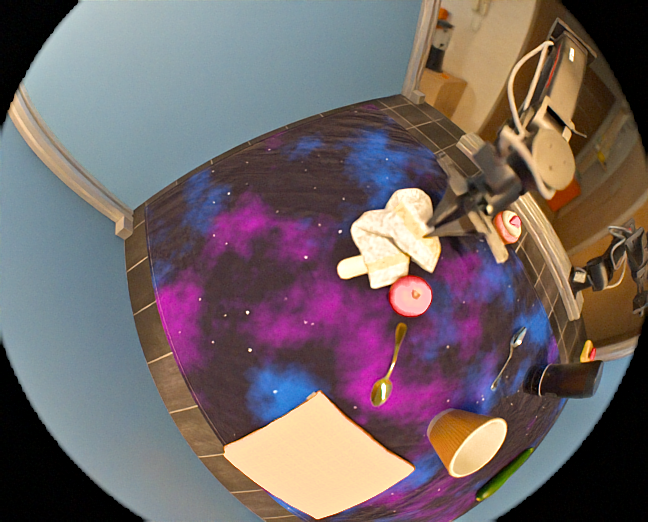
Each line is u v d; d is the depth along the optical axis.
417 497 0.113
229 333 0.280
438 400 0.222
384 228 0.292
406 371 0.251
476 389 0.218
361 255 0.318
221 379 0.247
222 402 0.229
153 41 0.146
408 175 0.404
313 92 0.433
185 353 0.261
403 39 0.365
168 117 0.288
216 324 0.286
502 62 0.526
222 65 0.268
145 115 0.250
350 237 0.346
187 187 0.405
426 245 0.270
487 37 0.483
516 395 0.189
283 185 0.395
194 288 0.310
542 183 0.109
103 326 0.188
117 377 0.155
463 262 0.320
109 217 0.312
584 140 0.965
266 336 0.280
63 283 0.130
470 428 0.125
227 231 0.355
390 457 0.171
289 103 0.429
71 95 0.091
